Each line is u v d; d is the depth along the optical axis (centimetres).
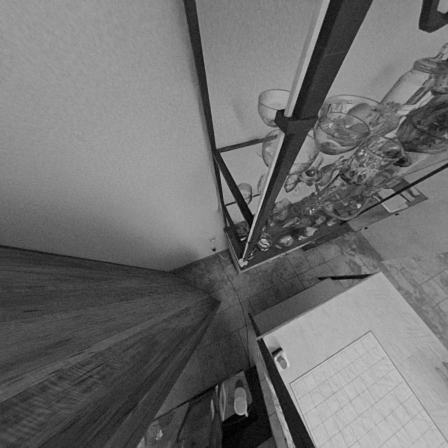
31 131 26.1
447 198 107.2
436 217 115.9
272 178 13.5
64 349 24.4
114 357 27.8
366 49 35.8
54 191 36.8
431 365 73.3
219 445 68.5
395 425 63.6
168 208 60.7
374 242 169.6
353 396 67.6
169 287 94.0
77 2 18.0
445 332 140.9
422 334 79.2
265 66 31.0
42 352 22.3
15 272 34.9
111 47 21.7
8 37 18.2
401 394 68.2
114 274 66.0
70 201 40.9
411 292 157.1
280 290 155.6
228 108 35.5
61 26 18.9
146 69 24.9
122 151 34.7
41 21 18.1
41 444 14.7
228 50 26.7
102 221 52.5
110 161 35.7
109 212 50.1
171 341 41.9
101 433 17.5
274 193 15.5
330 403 66.4
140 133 32.9
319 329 79.4
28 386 18.0
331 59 6.1
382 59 39.7
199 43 22.0
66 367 22.0
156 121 32.1
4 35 18.0
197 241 109.1
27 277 35.5
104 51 21.7
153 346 36.1
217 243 134.3
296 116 8.3
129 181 42.5
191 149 41.2
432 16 6.6
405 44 38.5
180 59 25.4
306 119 8.4
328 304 85.1
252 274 162.7
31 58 20.0
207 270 163.9
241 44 26.7
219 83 30.5
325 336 78.0
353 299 86.5
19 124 24.8
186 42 24.0
